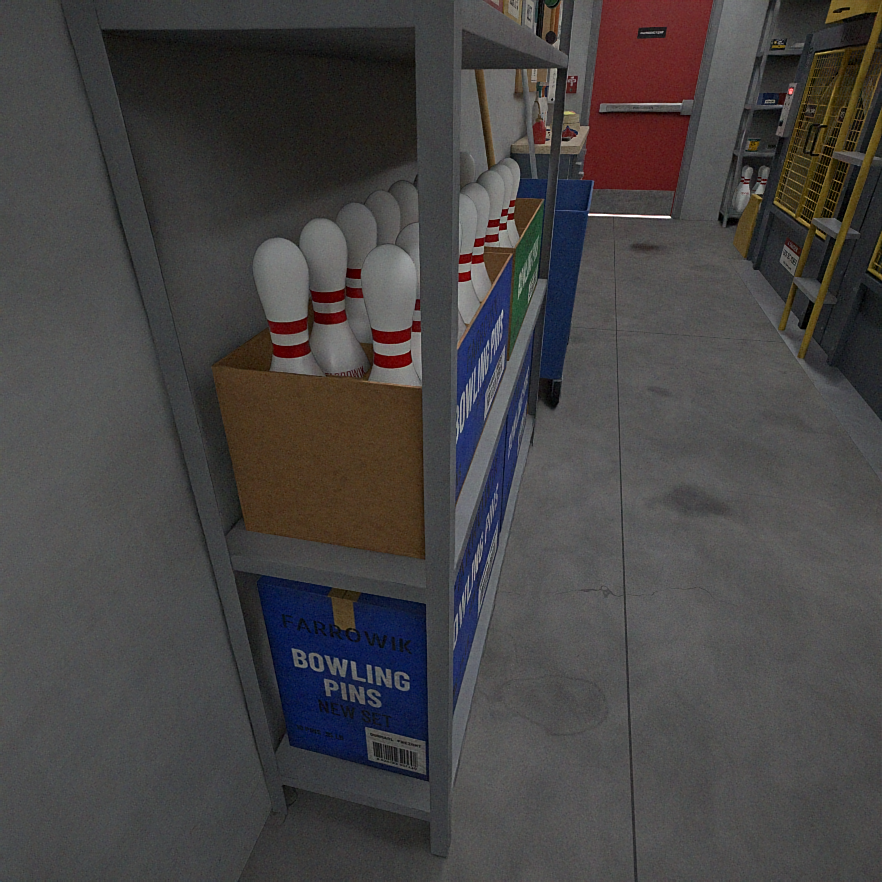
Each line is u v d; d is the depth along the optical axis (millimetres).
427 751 999
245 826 1027
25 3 481
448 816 1000
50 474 550
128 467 646
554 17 3555
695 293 3889
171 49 639
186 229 692
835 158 2820
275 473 777
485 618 1359
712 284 4061
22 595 538
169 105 645
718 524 1843
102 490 614
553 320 2335
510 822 1102
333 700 996
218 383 728
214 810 918
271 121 842
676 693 1332
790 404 2533
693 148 5698
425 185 506
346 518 787
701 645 1446
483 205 1081
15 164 486
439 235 524
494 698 1320
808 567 1680
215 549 799
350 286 948
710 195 5866
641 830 1091
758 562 1697
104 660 647
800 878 1031
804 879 1030
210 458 791
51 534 560
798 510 1904
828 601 1571
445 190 505
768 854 1061
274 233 883
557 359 2418
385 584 760
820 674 1378
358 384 681
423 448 640
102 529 620
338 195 1087
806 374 2794
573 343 3145
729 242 5128
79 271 555
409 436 700
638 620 1512
